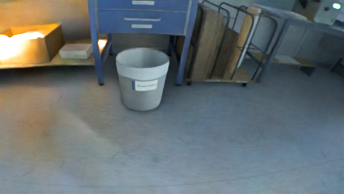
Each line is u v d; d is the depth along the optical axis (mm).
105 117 1176
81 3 1518
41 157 878
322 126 1263
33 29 1417
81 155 928
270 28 1877
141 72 986
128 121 1167
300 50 2127
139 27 1098
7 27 1555
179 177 881
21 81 1417
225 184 859
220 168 937
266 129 1201
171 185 841
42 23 1601
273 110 1379
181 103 1355
